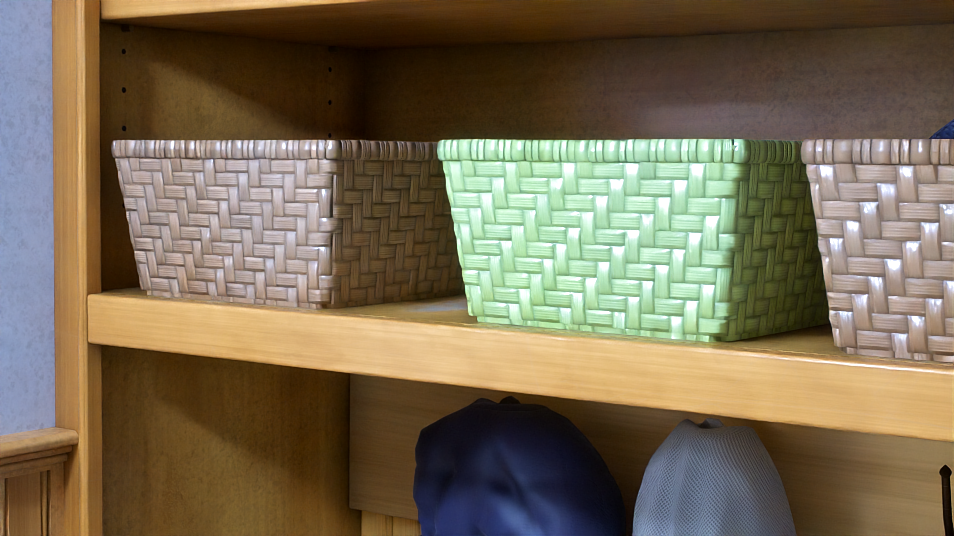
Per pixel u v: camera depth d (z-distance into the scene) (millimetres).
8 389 1211
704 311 926
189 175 1162
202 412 1360
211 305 1139
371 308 1123
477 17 1168
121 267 1275
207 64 1344
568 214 974
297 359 1089
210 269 1168
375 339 1046
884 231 850
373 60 1514
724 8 1083
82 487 1230
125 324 1194
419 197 1176
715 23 1196
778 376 872
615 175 947
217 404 1375
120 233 1273
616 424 1342
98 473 1239
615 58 1353
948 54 1180
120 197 1271
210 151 1141
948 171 823
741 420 1271
